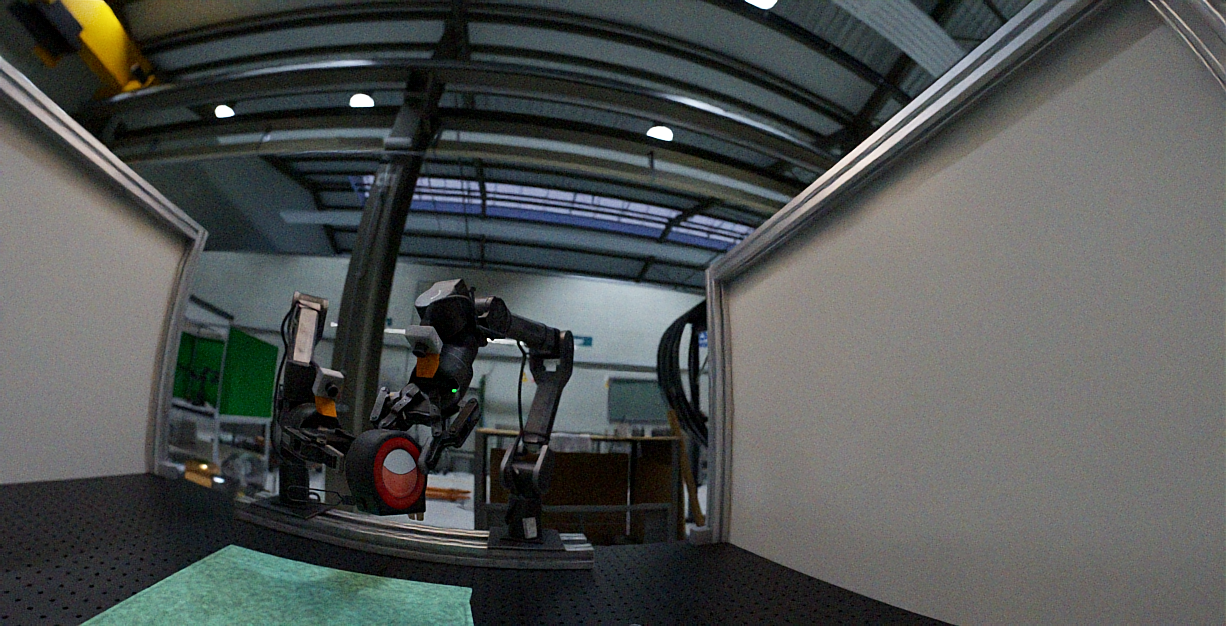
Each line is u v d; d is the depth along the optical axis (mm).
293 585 329
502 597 473
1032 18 163
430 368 436
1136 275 131
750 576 561
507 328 634
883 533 403
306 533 511
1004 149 262
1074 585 137
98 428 329
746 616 413
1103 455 149
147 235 464
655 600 493
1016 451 245
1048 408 216
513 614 422
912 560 342
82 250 287
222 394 2573
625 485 3065
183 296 602
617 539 2694
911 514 367
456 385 462
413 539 570
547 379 823
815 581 491
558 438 2227
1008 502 239
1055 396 210
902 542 367
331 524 533
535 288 7994
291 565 380
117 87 2168
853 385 519
